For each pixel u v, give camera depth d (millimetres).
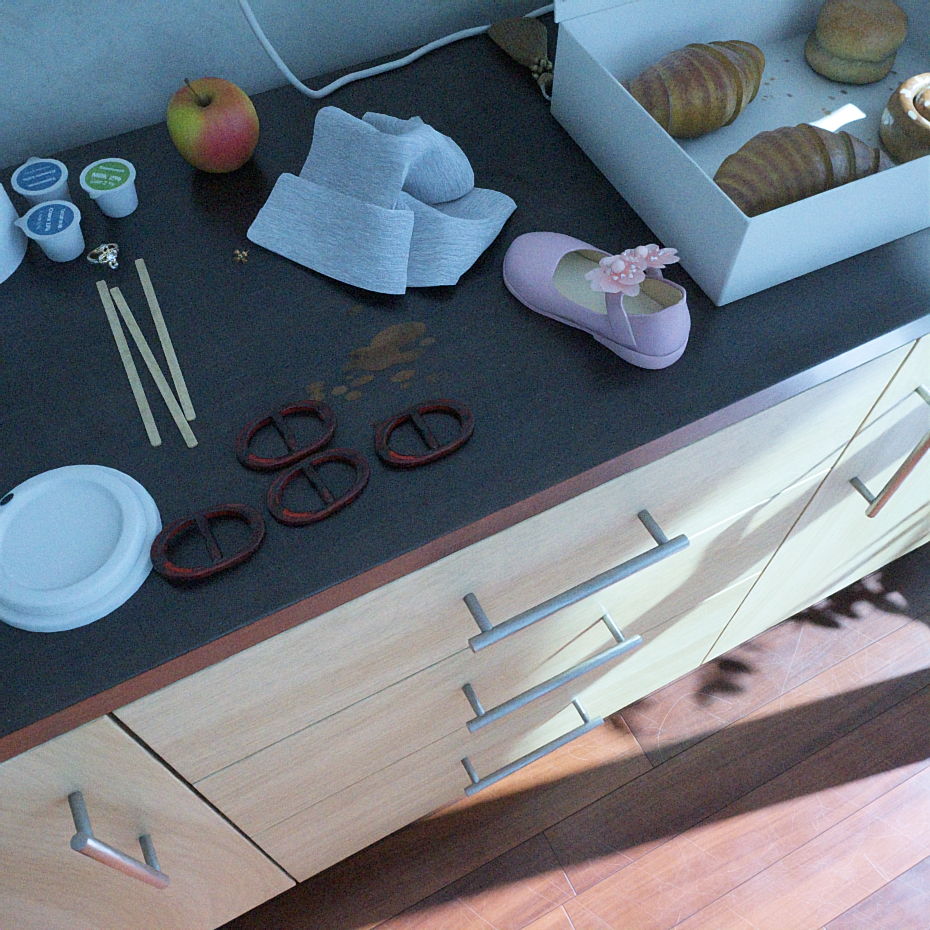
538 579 580
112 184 570
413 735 724
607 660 697
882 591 1291
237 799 635
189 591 441
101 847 484
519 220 589
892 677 1220
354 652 526
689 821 1117
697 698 1203
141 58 637
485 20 750
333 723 607
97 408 503
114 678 416
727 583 834
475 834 1108
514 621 530
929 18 669
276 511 460
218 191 604
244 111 579
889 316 543
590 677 863
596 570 622
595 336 528
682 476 561
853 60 649
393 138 526
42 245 552
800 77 673
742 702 1200
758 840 1104
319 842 856
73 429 495
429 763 822
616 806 1126
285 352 526
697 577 766
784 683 1215
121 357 522
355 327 537
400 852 1096
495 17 752
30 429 494
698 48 612
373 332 534
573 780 1144
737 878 1081
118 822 557
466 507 467
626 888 1074
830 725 1184
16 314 542
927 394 644
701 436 522
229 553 452
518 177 613
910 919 1056
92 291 552
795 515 762
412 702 655
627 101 553
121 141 633
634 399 507
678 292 505
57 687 413
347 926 1051
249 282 557
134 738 479
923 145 592
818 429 616
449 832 1109
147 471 479
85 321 539
